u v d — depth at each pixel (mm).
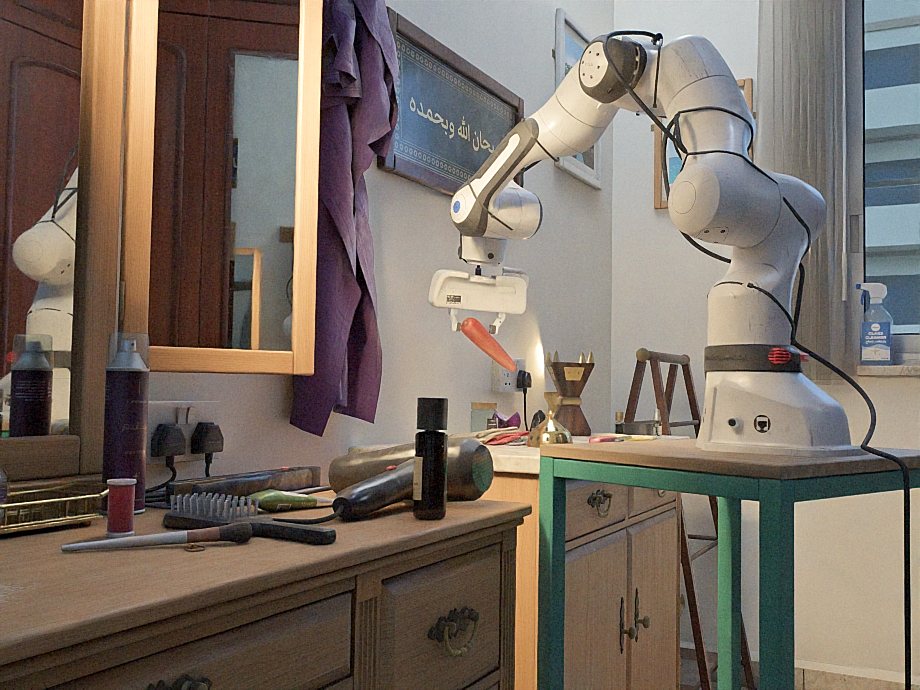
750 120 1293
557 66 2687
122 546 852
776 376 1197
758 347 1213
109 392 1079
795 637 2806
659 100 1448
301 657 823
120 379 1076
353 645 908
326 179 1605
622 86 1400
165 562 797
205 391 1424
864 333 2757
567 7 2792
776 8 2926
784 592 980
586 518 1722
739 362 1216
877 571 2710
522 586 1584
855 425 2757
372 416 1732
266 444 1550
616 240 3136
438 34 2084
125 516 925
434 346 2056
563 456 1238
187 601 685
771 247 1259
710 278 2981
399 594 970
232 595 728
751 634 2867
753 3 2961
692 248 3013
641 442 1369
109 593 677
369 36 1678
